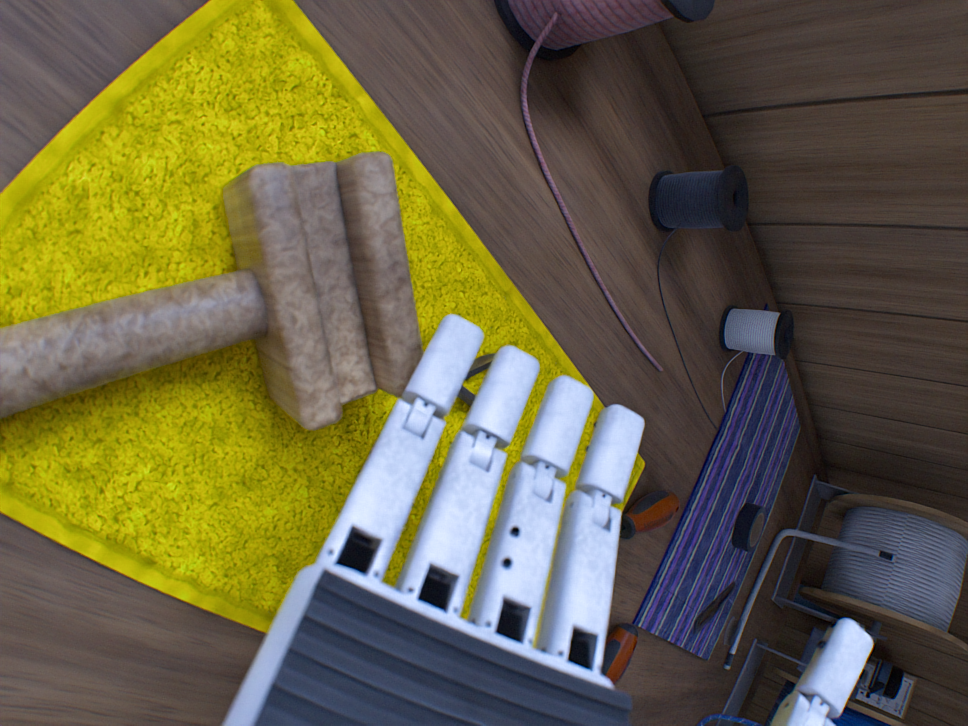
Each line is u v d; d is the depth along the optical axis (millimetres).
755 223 496
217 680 188
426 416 145
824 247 471
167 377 163
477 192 247
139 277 152
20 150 125
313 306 148
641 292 357
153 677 169
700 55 363
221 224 168
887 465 805
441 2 217
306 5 177
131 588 163
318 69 182
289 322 145
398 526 121
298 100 179
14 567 135
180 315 136
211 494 177
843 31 285
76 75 131
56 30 124
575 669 107
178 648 176
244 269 155
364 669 82
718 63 361
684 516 457
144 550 162
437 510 128
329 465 209
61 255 135
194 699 181
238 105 165
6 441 130
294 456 198
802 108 355
